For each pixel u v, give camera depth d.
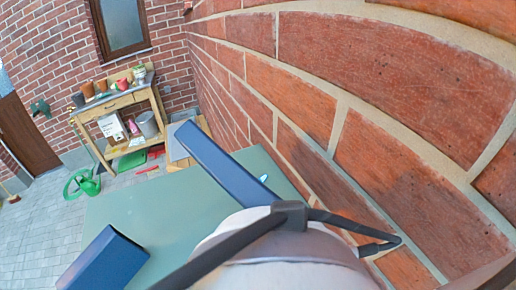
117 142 1.496
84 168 1.525
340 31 0.123
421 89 0.080
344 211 0.191
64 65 0.926
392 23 0.082
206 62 0.738
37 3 0.448
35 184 1.160
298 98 0.218
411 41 0.074
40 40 0.641
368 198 0.153
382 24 0.088
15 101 0.760
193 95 1.909
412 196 0.102
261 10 0.220
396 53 0.088
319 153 0.214
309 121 0.212
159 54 1.452
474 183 0.054
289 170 0.305
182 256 0.197
